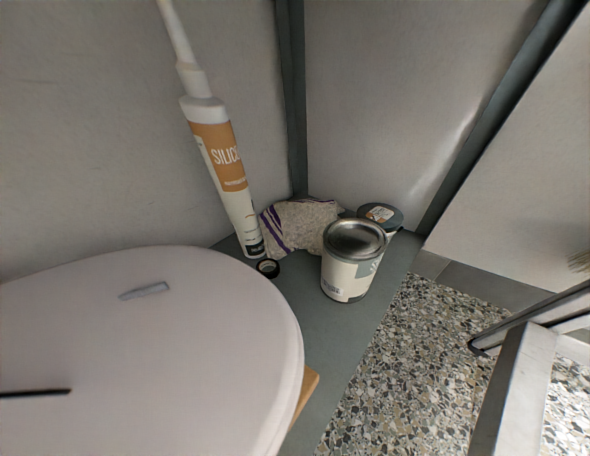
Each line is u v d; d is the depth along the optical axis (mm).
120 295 191
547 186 332
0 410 144
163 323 184
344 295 308
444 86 318
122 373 157
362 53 344
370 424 335
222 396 149
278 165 490
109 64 242
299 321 305
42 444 133
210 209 396
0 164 220
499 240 408
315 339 287
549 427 350
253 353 170
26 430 138
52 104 226
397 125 373
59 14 216
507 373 268
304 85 398
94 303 195
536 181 333
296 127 457
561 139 299
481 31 280
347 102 392
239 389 152
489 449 216
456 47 295
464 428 340
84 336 175
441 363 405
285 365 165
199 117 220
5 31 202
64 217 260
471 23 280
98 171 264
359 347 282
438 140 357
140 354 166
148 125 281
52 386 152
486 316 480
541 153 314
